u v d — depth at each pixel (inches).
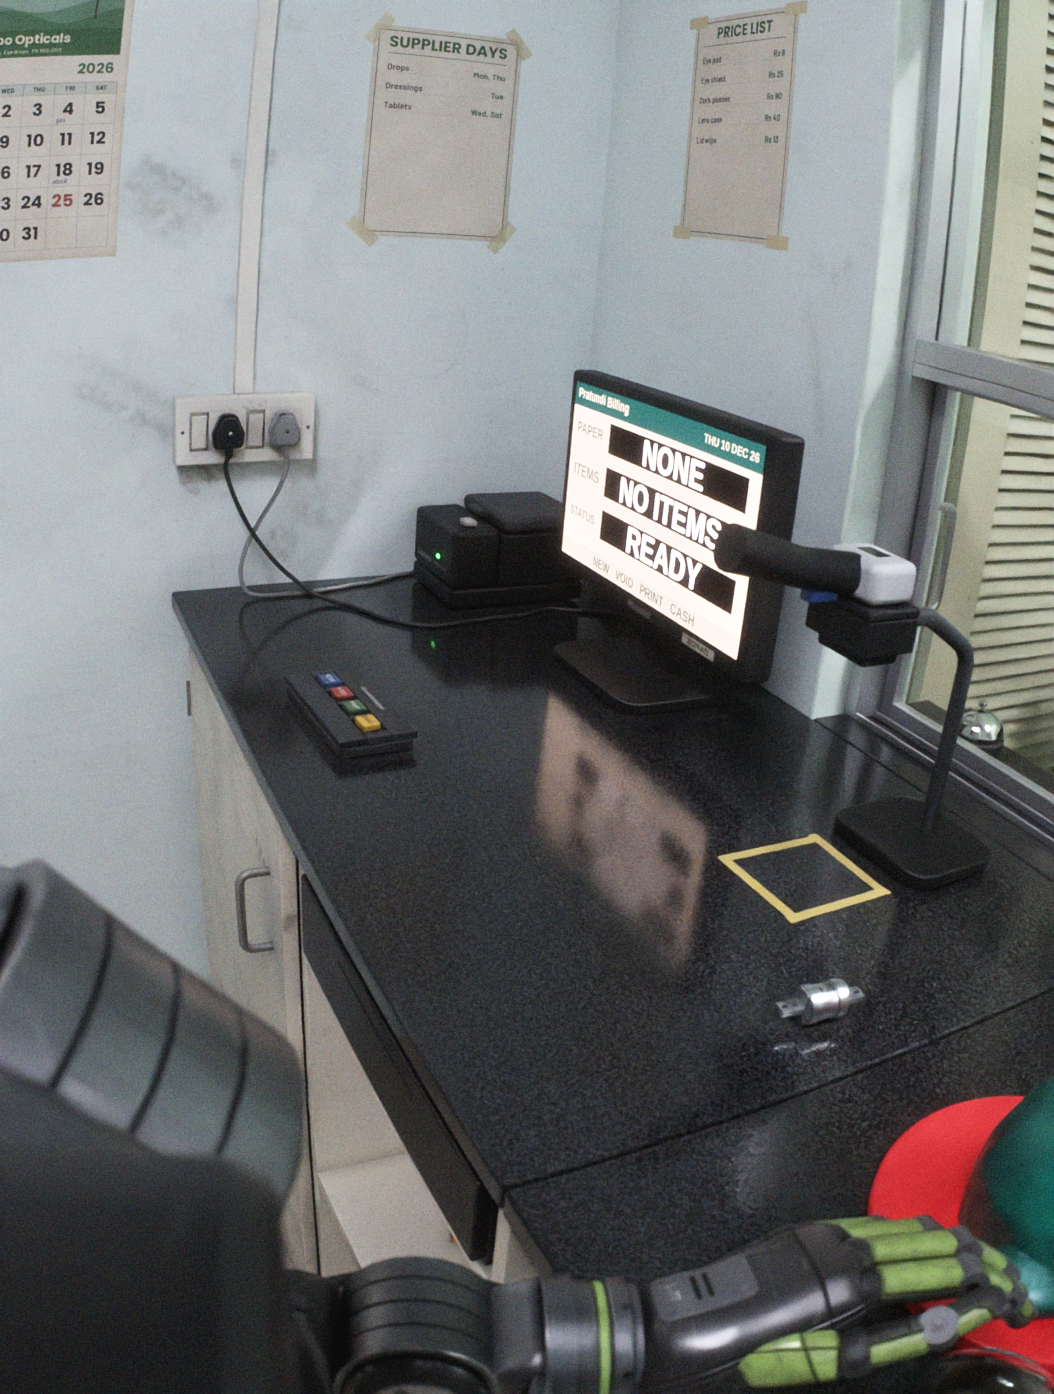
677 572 46.93
